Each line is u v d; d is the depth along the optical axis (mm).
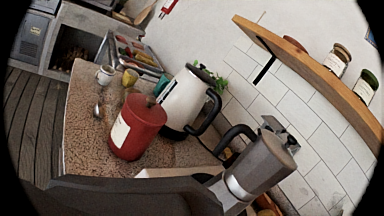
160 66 1253
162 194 75
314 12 591
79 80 494
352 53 450
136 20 1839
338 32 501
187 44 1207
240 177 263
